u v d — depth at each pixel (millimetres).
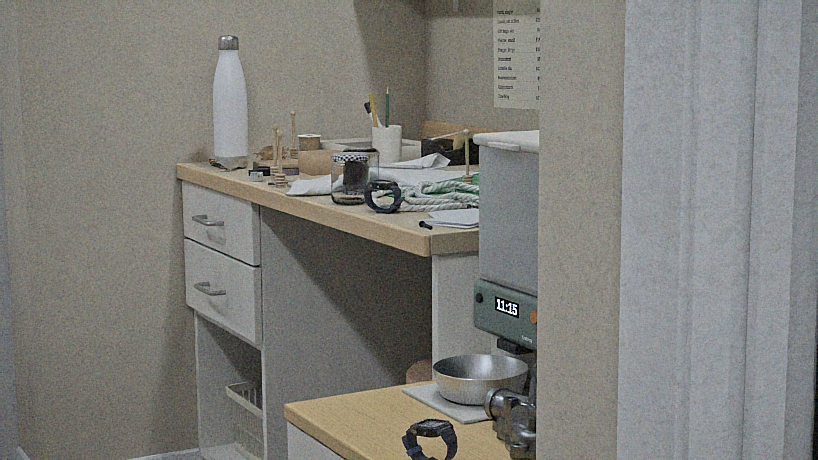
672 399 919
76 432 2877
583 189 1006
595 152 989
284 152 2917
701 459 930
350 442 1607
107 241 2851
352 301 2684
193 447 3016
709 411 927
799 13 901
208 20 2891
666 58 890
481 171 1815
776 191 914
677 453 925
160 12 2836
